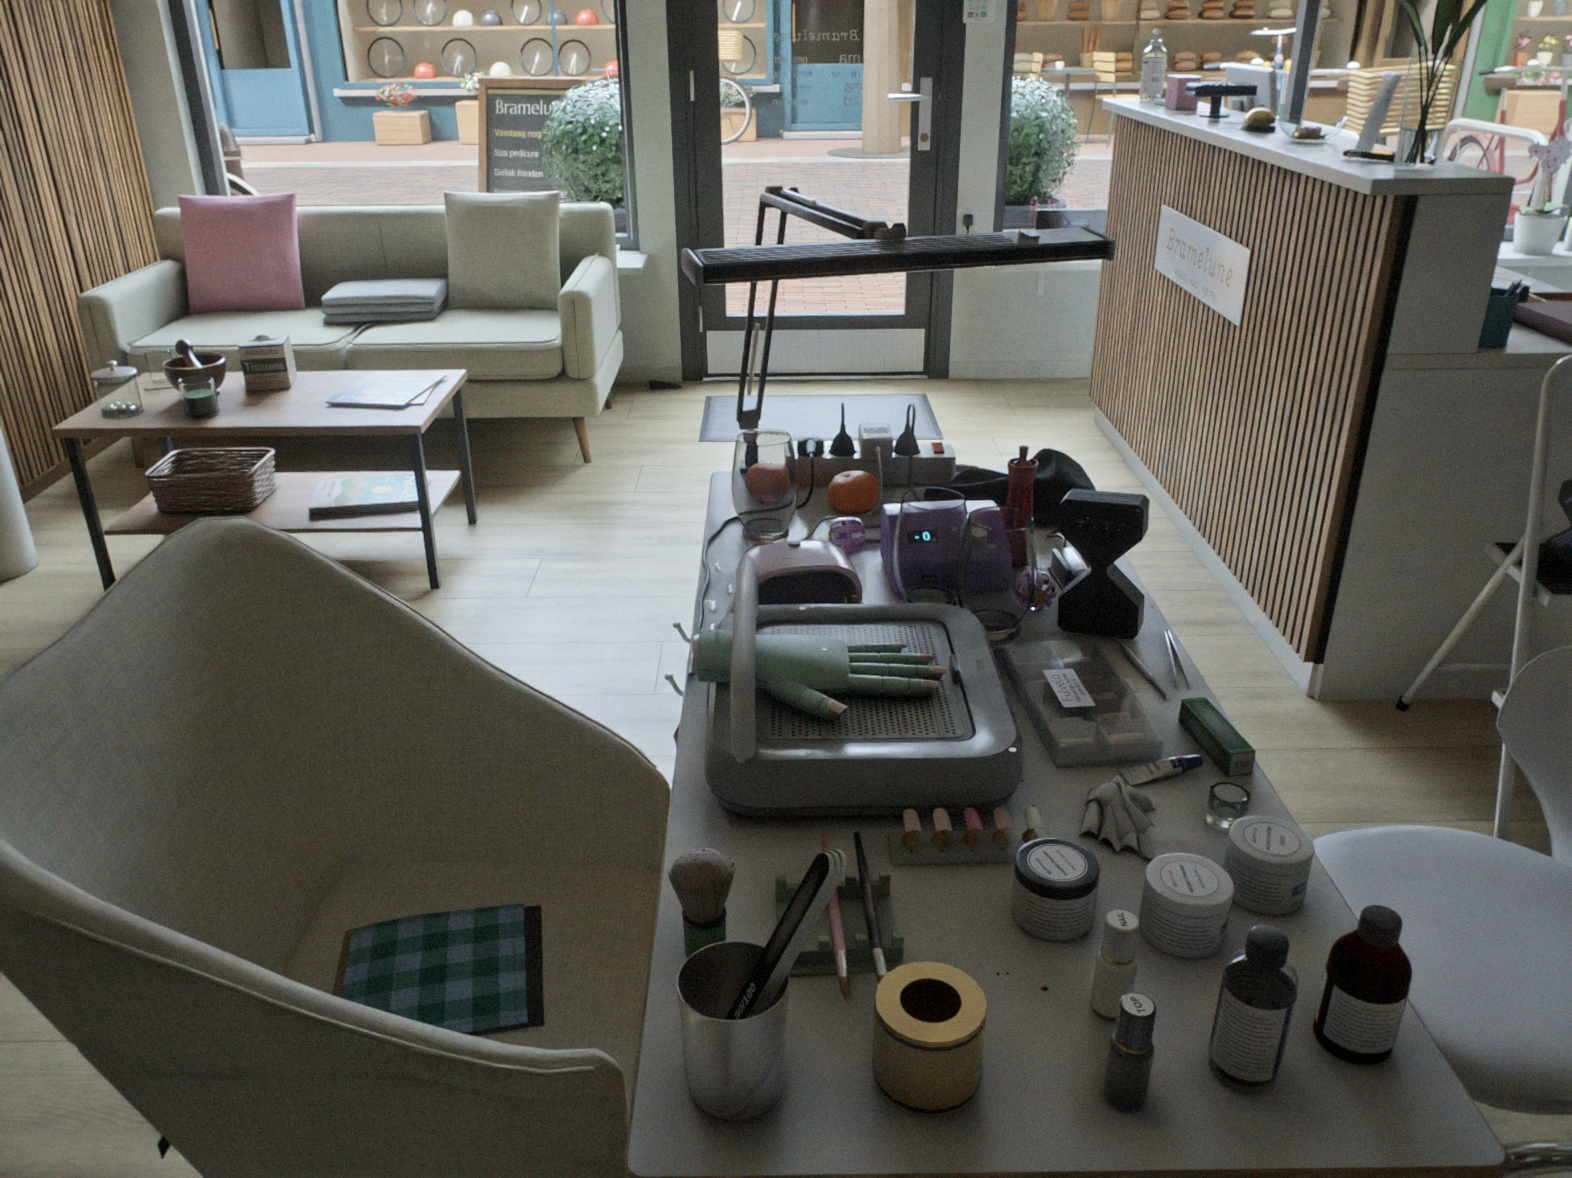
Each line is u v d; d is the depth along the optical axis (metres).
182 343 3.232
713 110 4.548
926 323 4.891
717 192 4.672
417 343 3.871
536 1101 1.000
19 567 3.312
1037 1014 0.831
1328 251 2.512
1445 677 2.656
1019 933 0.903
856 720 1.062
